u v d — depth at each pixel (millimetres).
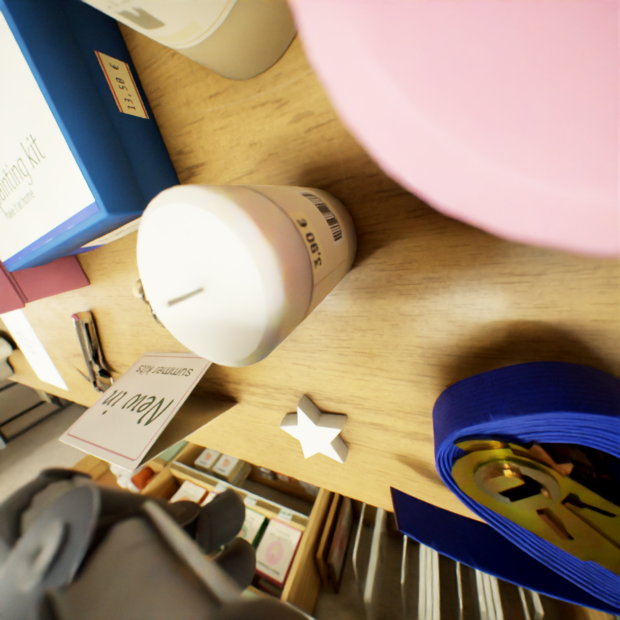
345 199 119
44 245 151
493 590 892
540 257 98
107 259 221
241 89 119
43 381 458
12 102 112
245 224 57
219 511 78
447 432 101
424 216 108
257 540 1184
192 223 61
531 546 112
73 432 194
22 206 143
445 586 1140
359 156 110
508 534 112
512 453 88
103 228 138
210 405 226
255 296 62
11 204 147
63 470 53
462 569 1180
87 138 111
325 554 1149
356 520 1432
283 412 202
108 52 126
